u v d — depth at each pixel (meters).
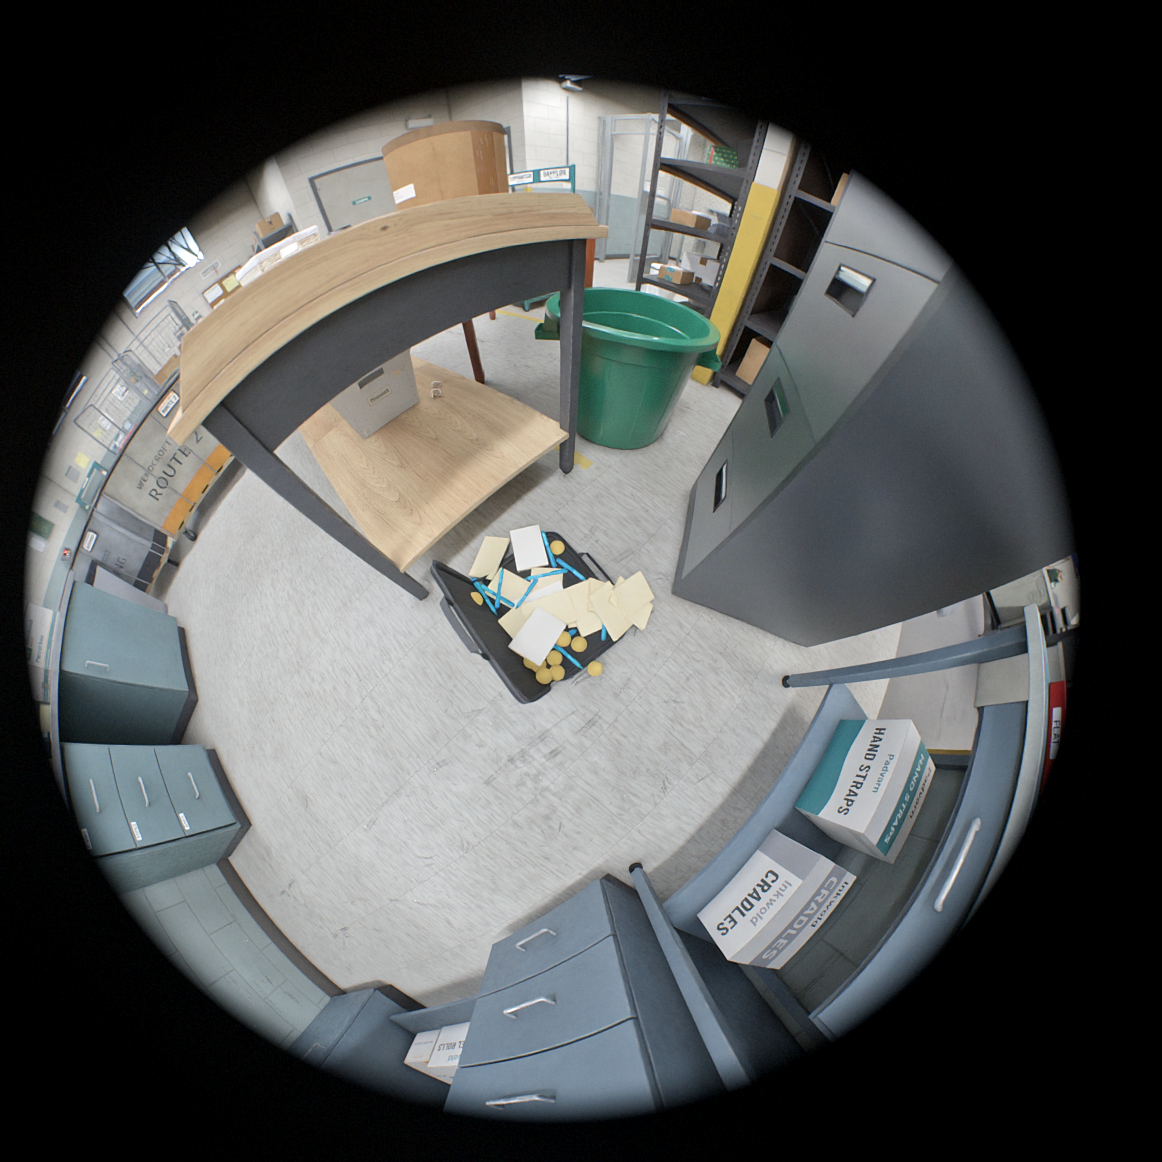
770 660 0.857
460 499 0.792
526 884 0.662
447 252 0.199
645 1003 0.158
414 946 0.532
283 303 0.123
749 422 0.542
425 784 0.768
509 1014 0.188
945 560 0.219
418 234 0.152
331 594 0.955
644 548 0.981
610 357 0.677
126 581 0.609
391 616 0.927
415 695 0.852
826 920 0.251
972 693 0.639
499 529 1.010
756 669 0.851
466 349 1.427
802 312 0.256
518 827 0.729
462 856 0.692
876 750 0.369
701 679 0.851
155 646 0.602
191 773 0.485
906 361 0.086
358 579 0.970
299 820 0.685
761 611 0.766
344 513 1.062
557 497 1.044
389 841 0.696
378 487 0.822
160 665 0.595
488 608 0.899
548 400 1.217
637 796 0.752
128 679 0.359
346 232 0.098
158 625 0.671
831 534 0.380
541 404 1.208
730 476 0.629
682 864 0.663
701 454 1.115
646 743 0.801
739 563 0.608
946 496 0.153
